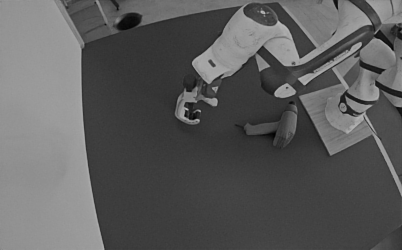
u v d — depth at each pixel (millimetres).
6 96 374
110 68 937
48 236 385
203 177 738
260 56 414
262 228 664
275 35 397
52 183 481
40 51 567
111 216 675
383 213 661
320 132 799
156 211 688
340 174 735
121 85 896
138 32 1037
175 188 721
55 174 509
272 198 706
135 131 807
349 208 679
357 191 705
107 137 796
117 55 970
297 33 1052
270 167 752
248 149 780
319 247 627
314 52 347
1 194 293
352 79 1489
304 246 632
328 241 634
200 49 980
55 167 520
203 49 980
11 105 388
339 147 772
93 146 780
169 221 675
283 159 764
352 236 635
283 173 742
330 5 2481
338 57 330
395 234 1277
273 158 766
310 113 834
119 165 751
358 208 677
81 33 1843
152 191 716
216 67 454
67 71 769
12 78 405
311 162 758
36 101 502
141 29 1046
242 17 353
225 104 857
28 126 441
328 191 710
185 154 772
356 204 684
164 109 846
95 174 735
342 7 301
